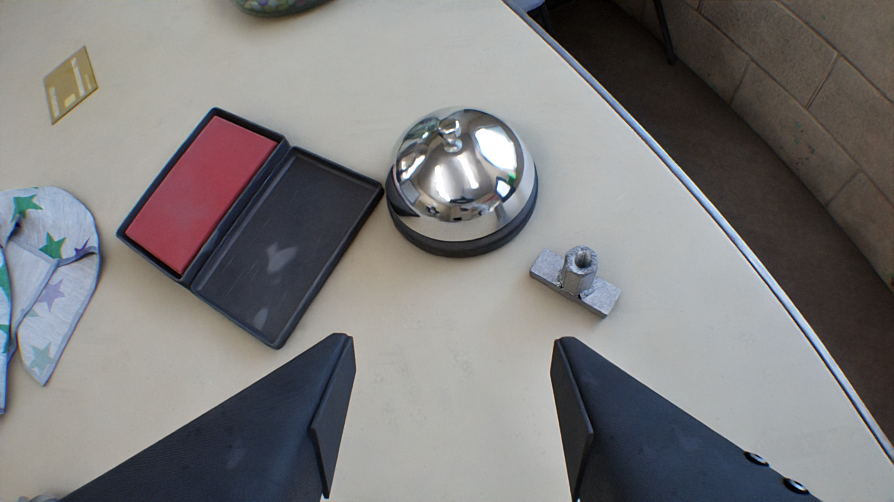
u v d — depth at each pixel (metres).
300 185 0.305
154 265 0.282
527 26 0.340
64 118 0.380
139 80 0.380
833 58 0.933
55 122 0.380
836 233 1.163
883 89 0.848
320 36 0.364
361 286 0.276
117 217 0.323
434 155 0.244
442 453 0.235
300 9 0.382
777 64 1.103
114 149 0.351
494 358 0.251
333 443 0.096
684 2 1.290
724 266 0.252
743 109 1.311
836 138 1.042
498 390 0.244
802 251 1.160
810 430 0.211
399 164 0.256
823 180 1.150
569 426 0.096
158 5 0.424
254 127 0.318
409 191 0.251
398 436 0.241
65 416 0.267
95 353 0.282
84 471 0.252
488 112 0.264
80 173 0.348
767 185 1.247
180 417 0.259
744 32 1.147
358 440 0.243
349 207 0.294
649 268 0.258
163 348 0.277
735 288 0.247
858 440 0.204
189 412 0.259
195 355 0.273
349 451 0.241
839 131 1.022
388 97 0.328
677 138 1.341
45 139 0.374
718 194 1.257
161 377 0.270
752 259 0.252
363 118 0.324
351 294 0.275
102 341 0.285
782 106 1.164
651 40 1.499
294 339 0.269
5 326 0.288
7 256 0.305
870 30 0.808
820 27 0.920
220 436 0.078
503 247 0.274
